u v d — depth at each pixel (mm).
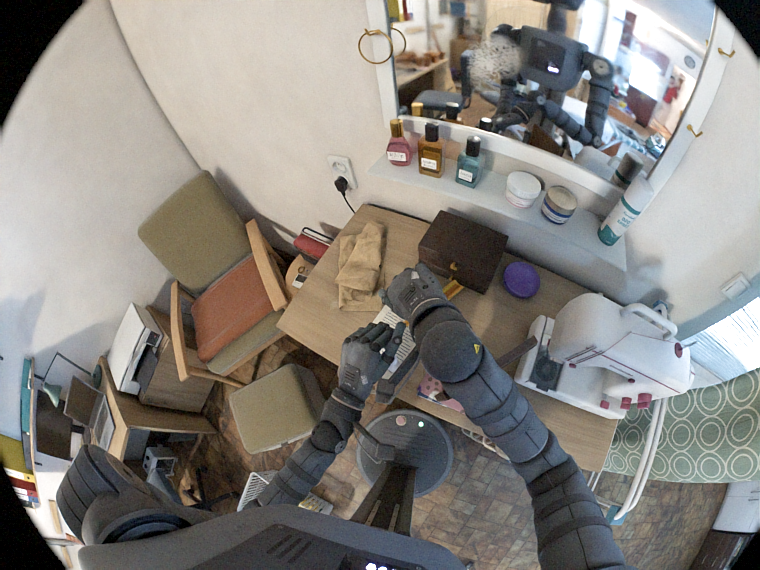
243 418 925
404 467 925
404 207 710
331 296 617
